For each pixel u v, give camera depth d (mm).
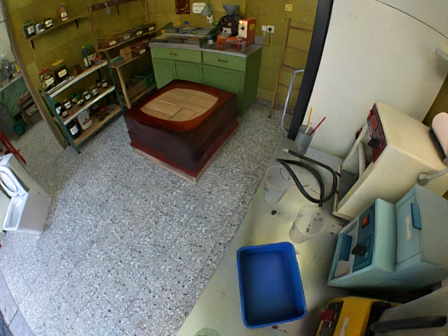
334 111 739
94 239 1328
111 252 1274
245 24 1774
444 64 345
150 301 1054
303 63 2050
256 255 527
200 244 1392
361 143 591
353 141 776
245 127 2369
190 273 1230
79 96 1807
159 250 1339
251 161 1990
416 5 295
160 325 938
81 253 1219
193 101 1841
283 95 2473
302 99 780
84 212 1491
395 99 555
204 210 1600
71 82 1590
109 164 1913
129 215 1524
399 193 411
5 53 1948
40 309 758
